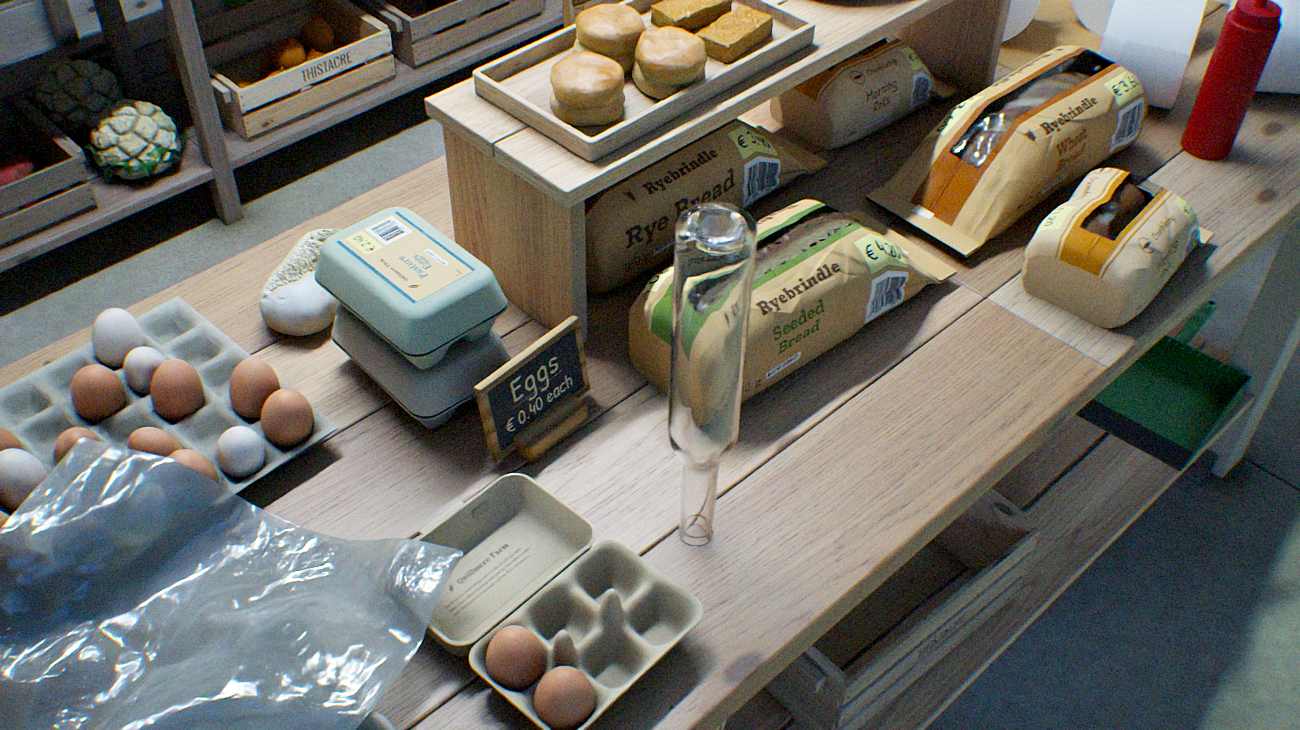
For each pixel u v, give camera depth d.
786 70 1.231
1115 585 2.049
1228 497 2.186
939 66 1.580
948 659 1.715
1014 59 1.621
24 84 2.804
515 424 1.111
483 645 0.947
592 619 0.980
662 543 1.059
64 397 1.145
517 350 1.223
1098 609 2.015
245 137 2.652
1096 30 1.667
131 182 2.551
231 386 1.113
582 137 1.105
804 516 1.081
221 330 1.237
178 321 1.225
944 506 1.092
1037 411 1.175
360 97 2.786
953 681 1.691
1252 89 1.408
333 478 1.104
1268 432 2.297
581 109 1.132
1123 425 2.025
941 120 1.392
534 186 1.119
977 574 1.629
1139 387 2.088
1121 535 2.123
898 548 1.059
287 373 1.196
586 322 1.218
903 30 1.594
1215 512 2.161
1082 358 1.227
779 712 1.653
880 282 1.201
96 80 2.607
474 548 1.047
